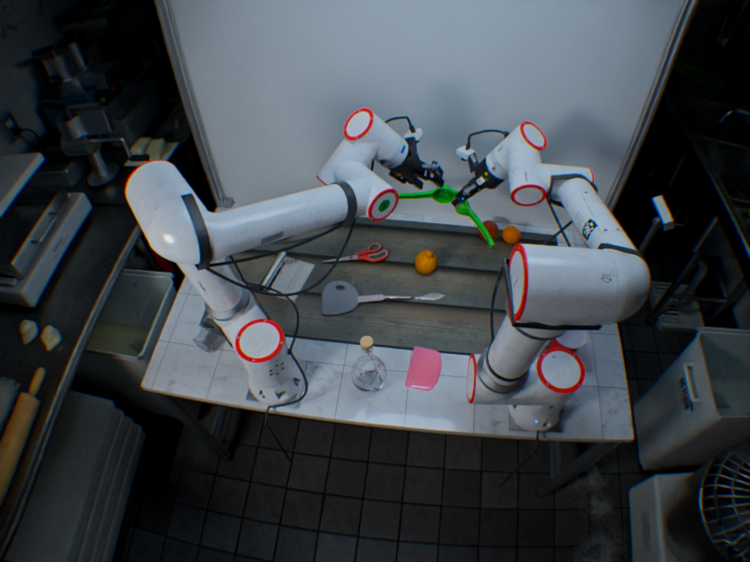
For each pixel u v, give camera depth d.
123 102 1.748
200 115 1.341
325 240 1.521
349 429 1.930
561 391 0.951
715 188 1.499
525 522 1.661
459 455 1.848
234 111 1.321
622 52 0.996
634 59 1.003
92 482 1.354
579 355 1.246
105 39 1.935
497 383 0.939
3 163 1.154
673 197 1.920
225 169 1.517
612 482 1.731
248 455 1.857
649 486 1.483
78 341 1.142
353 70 1.175
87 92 1.513
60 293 1.243
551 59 1.060
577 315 0.634
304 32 1.095
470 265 1.448
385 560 1.596
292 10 1.045
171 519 1.673
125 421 1.592
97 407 1.489
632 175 2.587
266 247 1.508
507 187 1.432
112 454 1.493
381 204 0.930
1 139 1.448
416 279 1.418
